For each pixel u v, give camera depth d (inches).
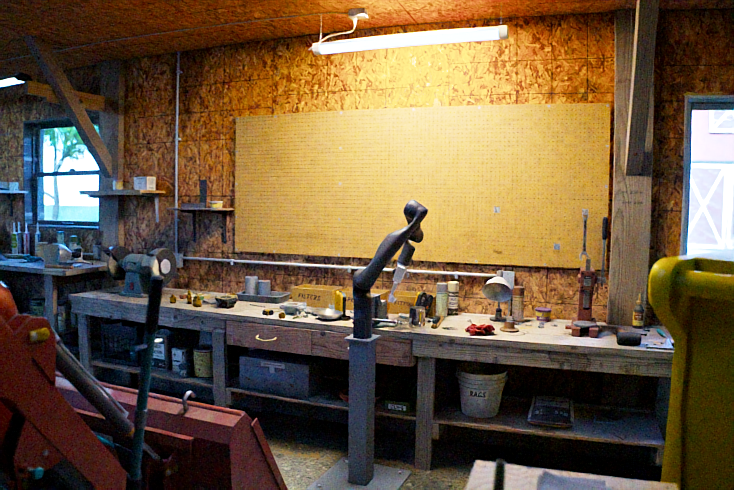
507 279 127.79
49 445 61.65
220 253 156.25
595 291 122.91
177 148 158.26
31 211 186.75
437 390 130.47
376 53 136.66
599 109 118.96
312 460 119.66
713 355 58.71
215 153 154.66
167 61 158.61
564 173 122.61
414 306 119.07
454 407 121.69
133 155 165.09
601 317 122.79
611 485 53.23
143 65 161.83
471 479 55.45
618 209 117.87
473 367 123.37
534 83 124.30
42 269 149.09
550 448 123.98
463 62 129.49
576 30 120.16
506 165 126.92
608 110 118.31
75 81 172.10
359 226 140.25
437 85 132.06
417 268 136.94
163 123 160.39
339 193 141.48
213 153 154.89
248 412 147.11
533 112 123.95
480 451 125.01
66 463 64.99
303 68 143.69
